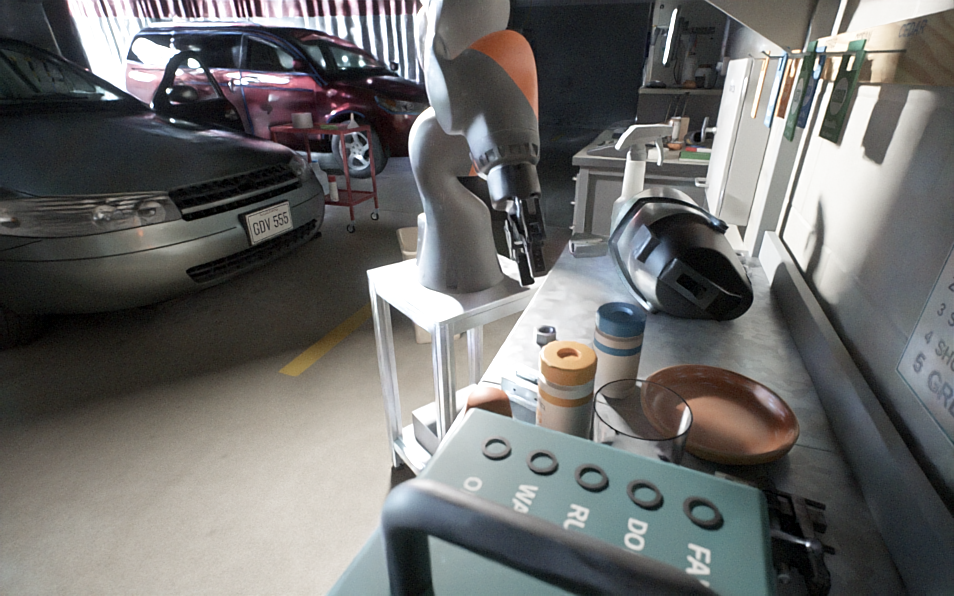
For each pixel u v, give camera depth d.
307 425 1.867
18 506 1.531
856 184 0.654
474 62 0.665
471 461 0.258
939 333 0.415
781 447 0.464
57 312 2.120
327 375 2.172
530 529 0.155
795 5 0.838
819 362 0.594
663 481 0.247
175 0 9.095
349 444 1.775
